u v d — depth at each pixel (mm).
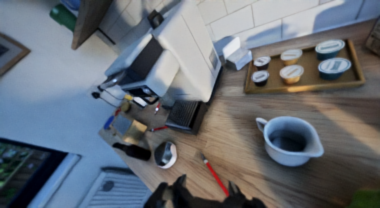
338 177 193
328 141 221
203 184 302
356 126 211
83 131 867
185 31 296
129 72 224
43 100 713
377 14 281
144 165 455
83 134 869
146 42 229
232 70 463
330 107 244
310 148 169
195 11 323
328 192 191
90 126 895
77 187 871
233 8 388
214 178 295
